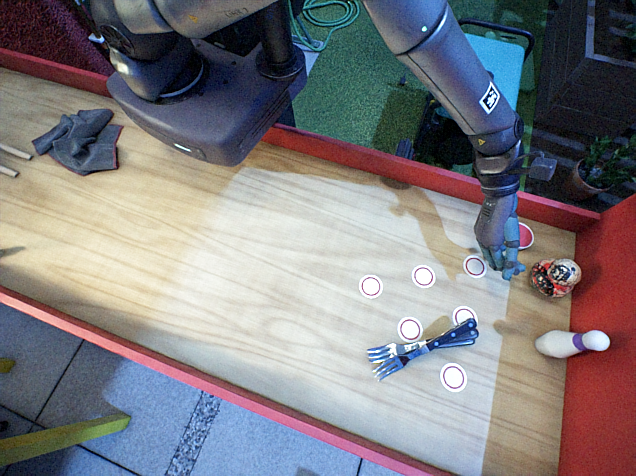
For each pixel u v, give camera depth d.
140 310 0.636
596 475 0.450
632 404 0.432
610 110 1.348
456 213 0.708
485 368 0.586
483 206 0.566
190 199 0.732
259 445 1.036
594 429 0.479
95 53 1.350
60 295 0.650
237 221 0.709
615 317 0.509
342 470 1.006
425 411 0.561
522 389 0.572
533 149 1.468
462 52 0.372
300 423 0.496
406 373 0.585
